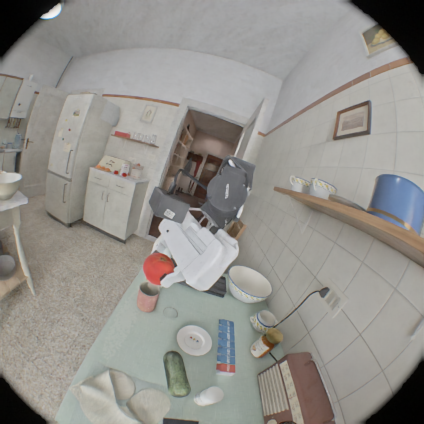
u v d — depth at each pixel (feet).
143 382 0.721
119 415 0.320
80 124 4.055
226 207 0.707
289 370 0.726
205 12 2.214
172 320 1.508
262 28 2.479
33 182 5.456
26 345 0.864
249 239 4.331
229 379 0.955
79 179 5.245
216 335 1.483
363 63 0.677
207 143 22.185
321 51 1.844
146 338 1.168
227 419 0.511
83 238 5.431
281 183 3.446
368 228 0.717
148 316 1.434
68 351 1.603
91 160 5.577
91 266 4.383
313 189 1.518
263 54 3.996
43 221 4.744
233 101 5.816
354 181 1.312
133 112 6.023
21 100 2.439
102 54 4.684
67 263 3.854
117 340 1.005
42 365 0.810
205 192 24.204
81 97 3.718
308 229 2.042
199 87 5.664
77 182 5.179
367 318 0.644
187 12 2.259
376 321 0.535
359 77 0.916
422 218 0.270
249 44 3.649
